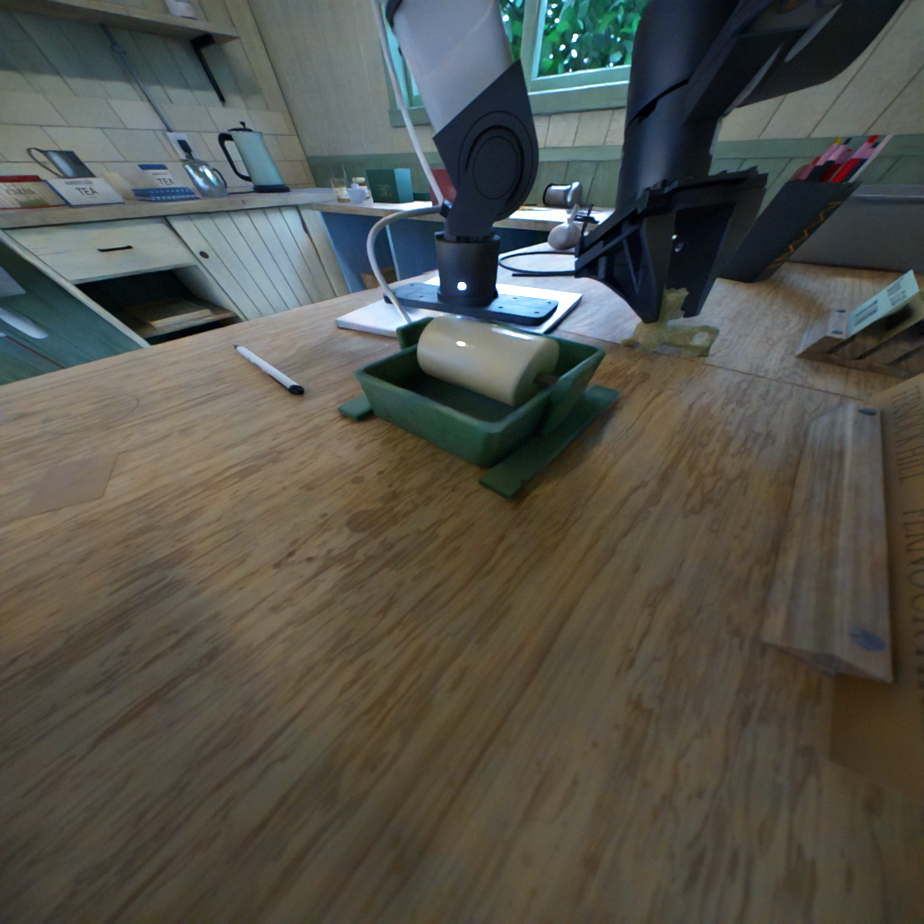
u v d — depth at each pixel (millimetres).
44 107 983
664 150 166
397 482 145
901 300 187
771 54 132
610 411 185
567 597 106
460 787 74
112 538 125
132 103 1088
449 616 102
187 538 125
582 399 182
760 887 63
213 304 1479
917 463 113
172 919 61
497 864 66
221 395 202
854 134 668
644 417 180
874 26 137
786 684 88
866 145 263
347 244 1455
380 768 77
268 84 1286
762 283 373
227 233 1174
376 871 65
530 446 153
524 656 94
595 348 161
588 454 158
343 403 194
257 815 71
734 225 173
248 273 1308
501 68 149
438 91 156
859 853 66
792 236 323
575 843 68
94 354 1459
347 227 1404
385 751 79
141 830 70
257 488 144
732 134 757
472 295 266
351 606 105
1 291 1061
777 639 91
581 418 169
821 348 219
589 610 103
